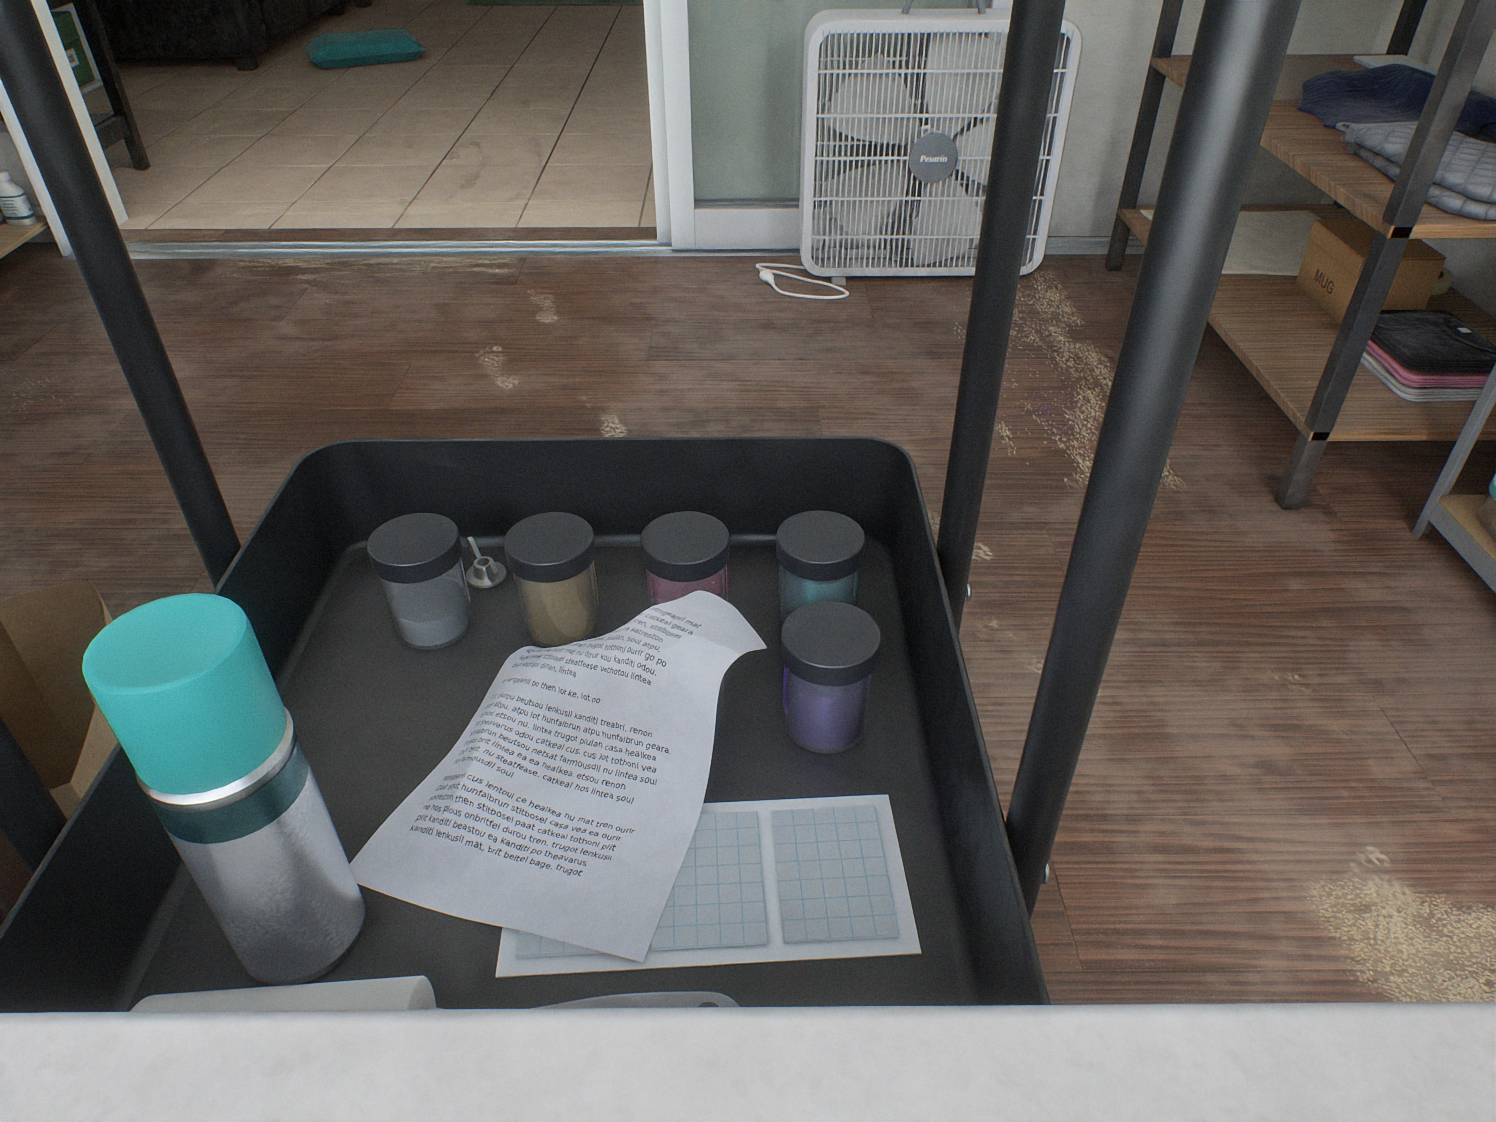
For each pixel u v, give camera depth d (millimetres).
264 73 3788
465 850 472
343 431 1753
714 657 482
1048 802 379
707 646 489
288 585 585
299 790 381
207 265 2336
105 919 416
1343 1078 162
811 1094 160
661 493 648
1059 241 2429
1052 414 1793
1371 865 1059
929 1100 159
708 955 435
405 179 2816
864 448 630
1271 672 1284
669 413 1799
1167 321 262
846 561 548
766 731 536
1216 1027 168
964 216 2204
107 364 1951
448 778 497
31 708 972
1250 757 1174
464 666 576
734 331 2058
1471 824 1099
